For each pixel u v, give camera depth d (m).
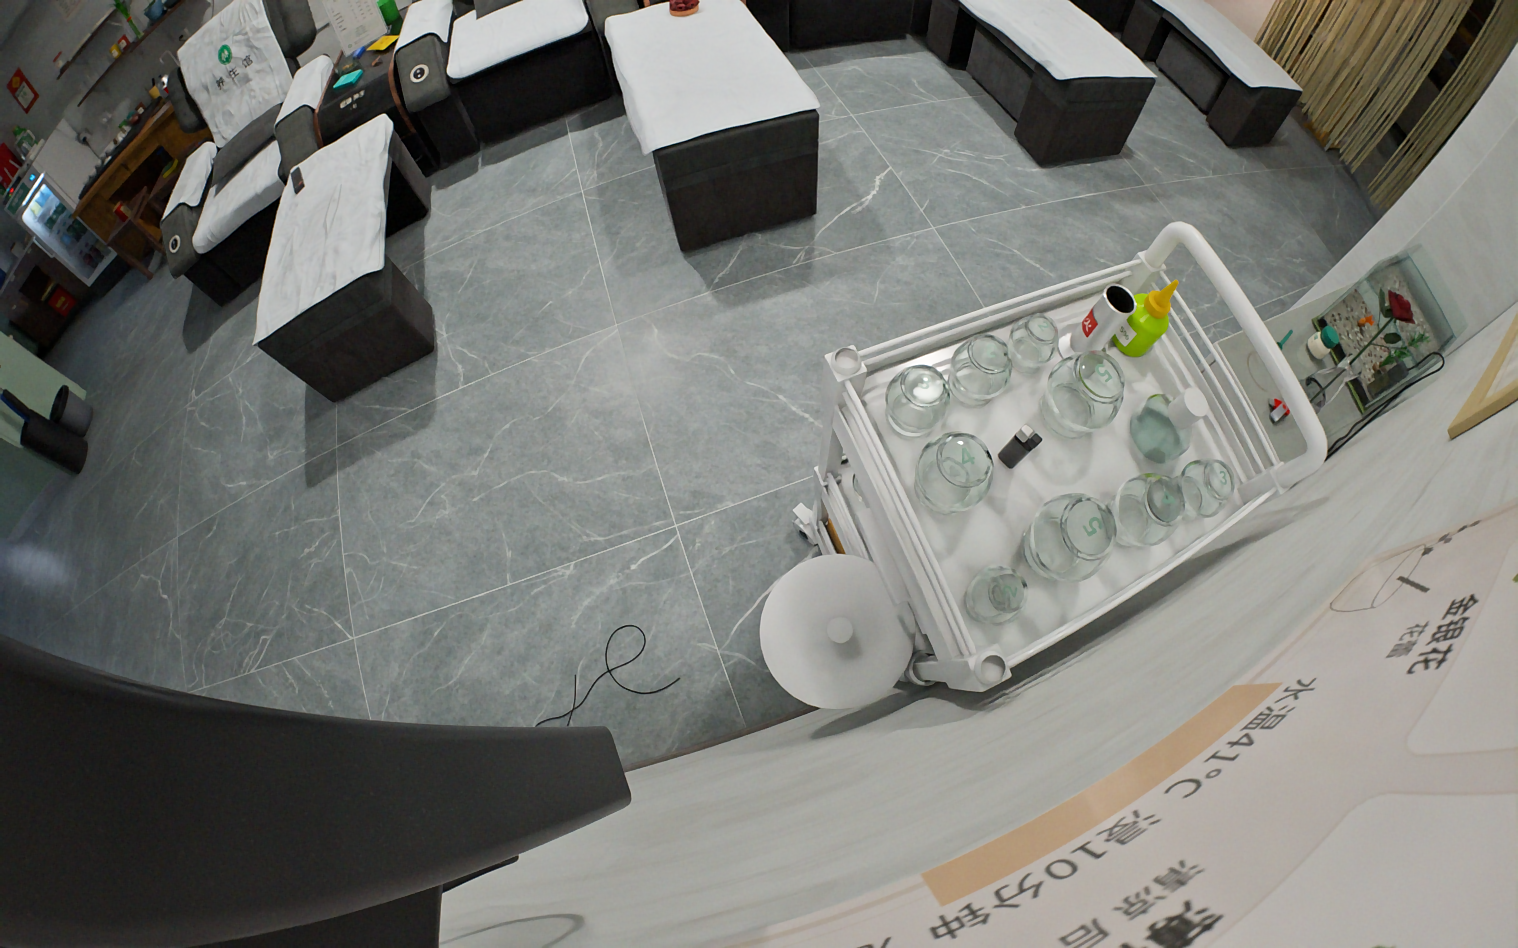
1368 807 0.072
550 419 1.454
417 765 0.071
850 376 0.562
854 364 0.565
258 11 1.208
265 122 1.451
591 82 1.782
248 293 1.728
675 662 1.243
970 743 0.392
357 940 0.078
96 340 1.820
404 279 1.405
